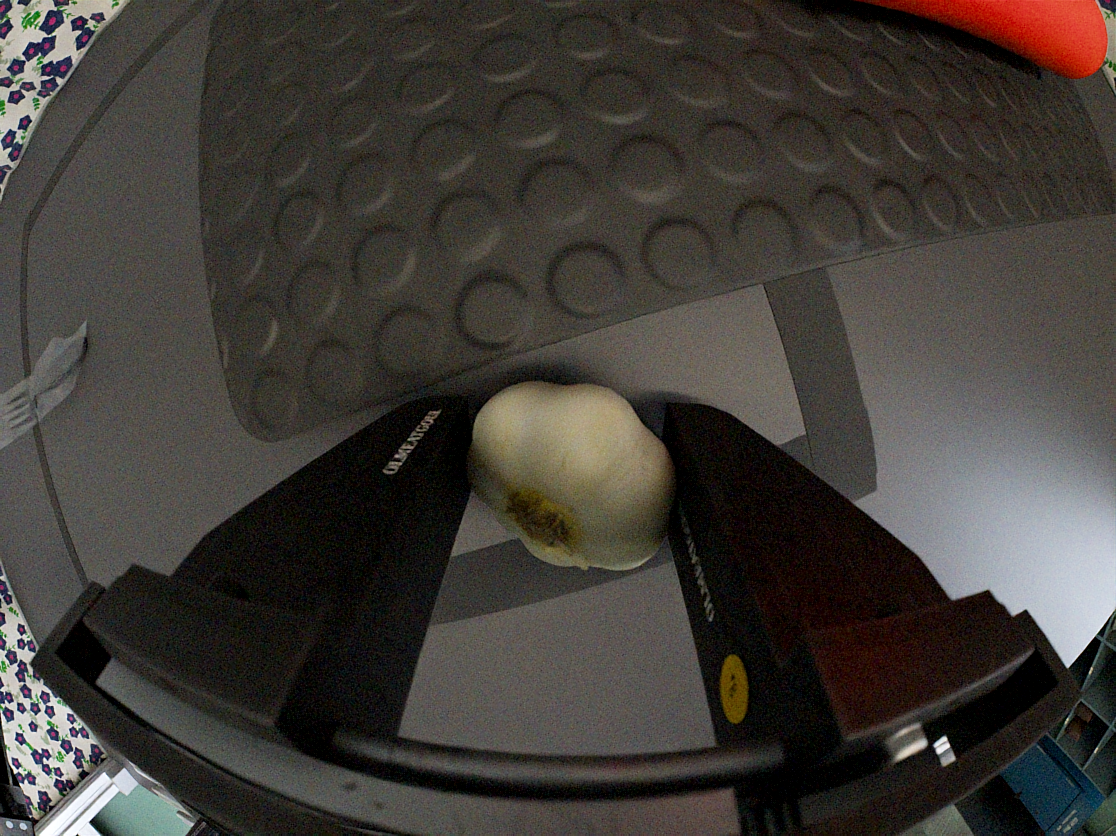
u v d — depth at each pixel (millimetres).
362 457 76
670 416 98
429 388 118
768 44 93
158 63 107
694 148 101
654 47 97
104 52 105
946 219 95
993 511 109
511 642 127
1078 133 70
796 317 107
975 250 97
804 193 100
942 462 109
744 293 108
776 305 108
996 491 108
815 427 111
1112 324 87
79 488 143
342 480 69
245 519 57
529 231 108
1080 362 95
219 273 116
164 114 111
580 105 101
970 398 105
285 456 125
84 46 98
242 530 54
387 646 51
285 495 63
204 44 105
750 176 101
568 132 103
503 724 133
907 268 102
